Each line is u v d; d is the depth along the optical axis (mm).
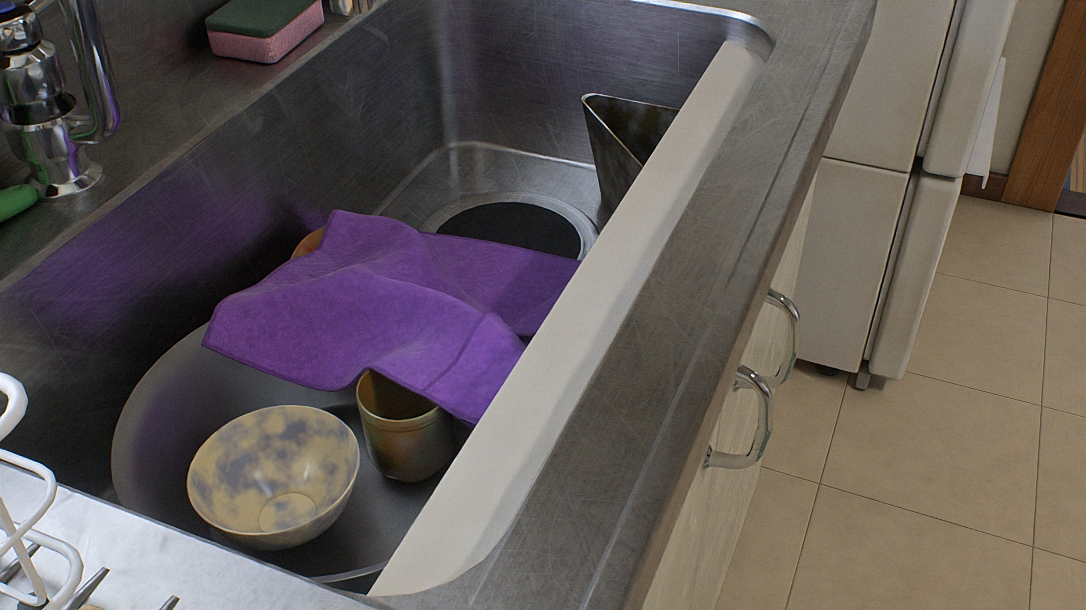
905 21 1389
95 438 797
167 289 840
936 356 1895
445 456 803
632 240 775
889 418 1773
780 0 1041
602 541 518
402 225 973
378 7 1051
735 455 837
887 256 1623
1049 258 2126
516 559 510
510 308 987
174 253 839
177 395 790
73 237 739
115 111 728
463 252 1059
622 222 793
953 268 2102
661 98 1106
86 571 507
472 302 972
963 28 1366
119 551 516
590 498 540
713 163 798
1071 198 2299
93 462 800
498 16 1130
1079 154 2445
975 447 1719
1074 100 2090
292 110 949
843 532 1585
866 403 1802
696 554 979
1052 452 1709
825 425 1762
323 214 1031
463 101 1201
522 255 1054
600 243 772
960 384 1837
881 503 1628
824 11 1019
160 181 808
